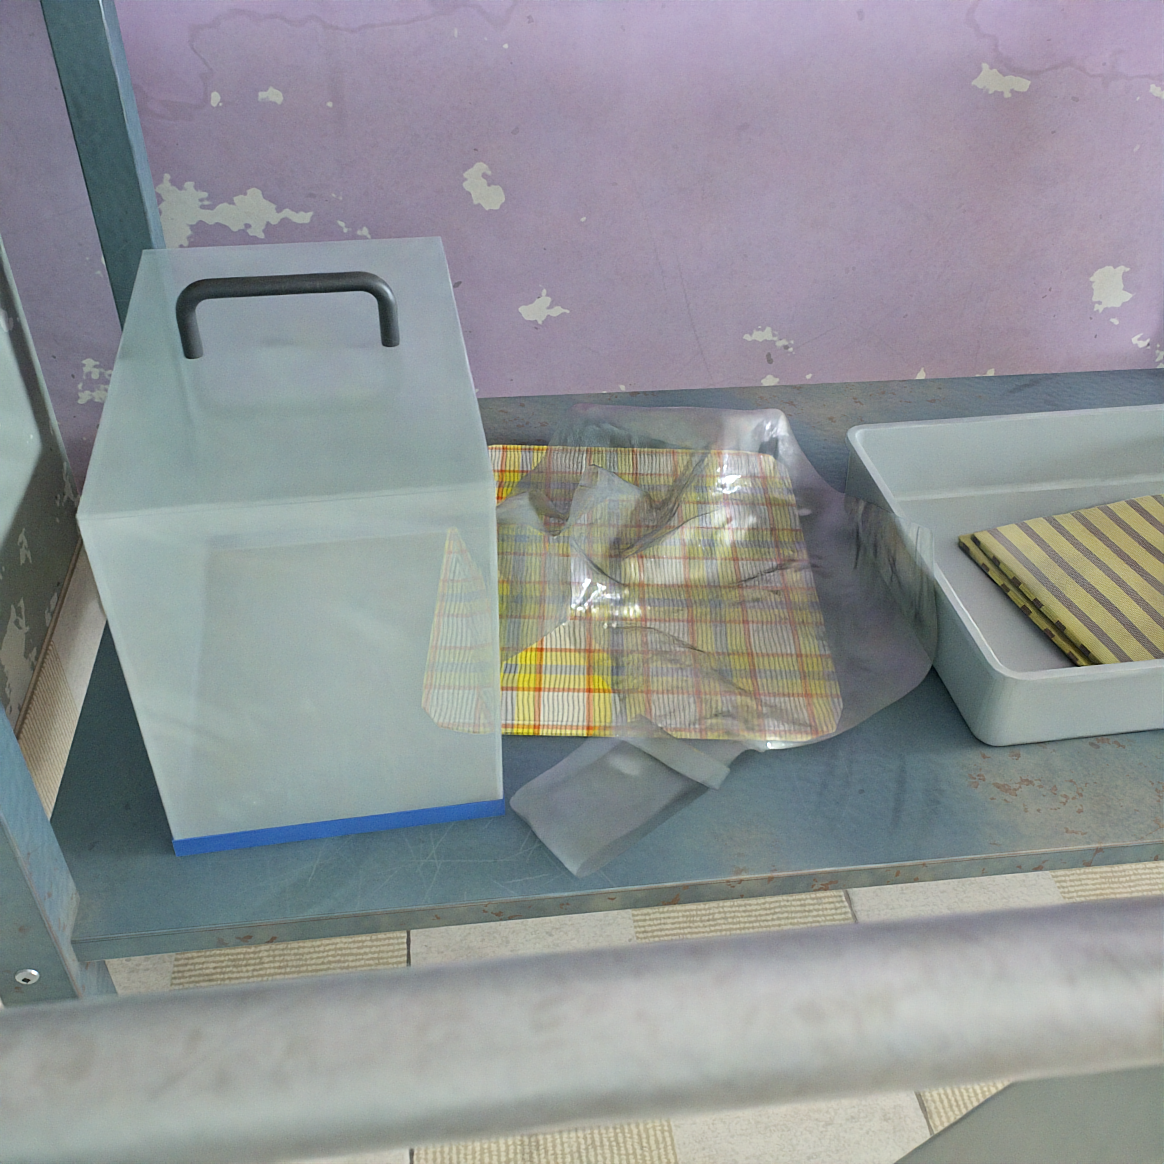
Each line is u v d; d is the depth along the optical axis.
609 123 0.832
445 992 0.109
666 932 0.801
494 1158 0.681
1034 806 0.613
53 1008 0.109
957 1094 0.719
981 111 0.862
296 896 0.559
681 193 0.871
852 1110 0.709
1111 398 0.944
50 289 0.857
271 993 0.109
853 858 0.584
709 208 0.881
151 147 0.804
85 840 0.581
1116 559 0.754
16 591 0.815
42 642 0.861
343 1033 0.106
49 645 0.861
